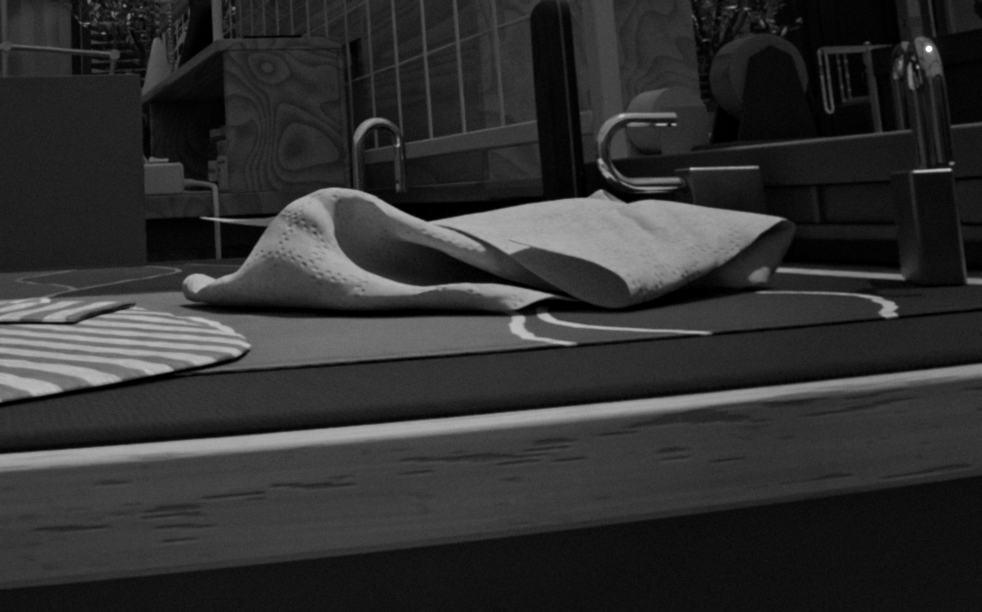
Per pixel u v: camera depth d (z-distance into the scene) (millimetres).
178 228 1521
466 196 1445
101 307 362
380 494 181
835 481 195
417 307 343
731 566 262
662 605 257
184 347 270
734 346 246
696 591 259
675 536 260
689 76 1478
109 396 221
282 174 1551
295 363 250
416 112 1639
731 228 356
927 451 199
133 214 1130
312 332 312
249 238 1537
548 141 622
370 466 181
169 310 398
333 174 1564
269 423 187
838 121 1148
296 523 177
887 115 927
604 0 1003
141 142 1143
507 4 1447
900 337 243
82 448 179
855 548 268
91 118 1138
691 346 250
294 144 1561
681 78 1475
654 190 487
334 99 1582
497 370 231
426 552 249
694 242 348
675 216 372
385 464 181
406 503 181
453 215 1577
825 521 268
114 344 283
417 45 1633
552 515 185
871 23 8047
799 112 1095
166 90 2059
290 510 178
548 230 376
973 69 844
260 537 176
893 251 447
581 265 354
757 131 1087
